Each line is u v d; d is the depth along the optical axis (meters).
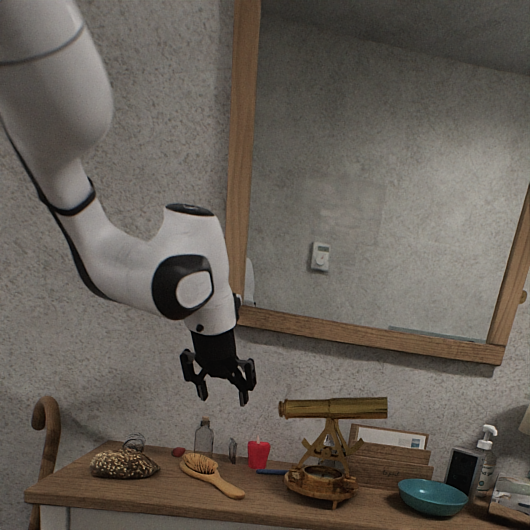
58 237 0.935
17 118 0.482
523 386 1.094
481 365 1.071
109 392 1.029
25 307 0.969
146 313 0.985
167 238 0.659
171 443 1.073
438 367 1.065
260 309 0.975
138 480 0.852
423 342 1.021
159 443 1.071
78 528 0.794
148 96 0.880
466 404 1.097
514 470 1.159
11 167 0.899
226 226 0.926
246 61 0.855
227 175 0.904
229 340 0.819
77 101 0.472
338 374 1.052
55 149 0.505
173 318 0.687
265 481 0.948
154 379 1.027
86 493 0.768
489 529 0.886
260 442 1.034
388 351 1.045
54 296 0.966
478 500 1.047
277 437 1.087
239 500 0.831
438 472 1.146
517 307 1.015
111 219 0.931
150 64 0.868
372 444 1.023
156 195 0.924
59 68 0.450
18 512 1.098
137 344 1.002
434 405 1.092
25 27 0.424
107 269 0.665
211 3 0.850
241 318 0.978
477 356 1.040
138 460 0.860
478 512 0.969
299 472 0.890
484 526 0.897
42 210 0.921
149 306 0.668
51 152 0.511
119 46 0.858
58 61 0.447
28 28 0.425
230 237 0.932
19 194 0.912
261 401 1.058
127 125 0.890
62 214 0.618
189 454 0.968
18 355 0.995
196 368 1.025
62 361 1.004
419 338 1.018
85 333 0.990
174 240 0.660
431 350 1.028
